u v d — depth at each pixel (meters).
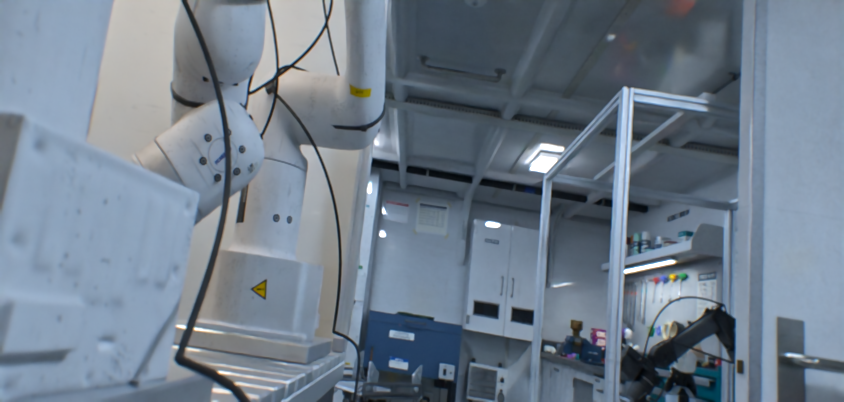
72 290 0.208
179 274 0.273
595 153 3.466
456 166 4.174
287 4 0.981
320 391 0.654
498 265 4.762
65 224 0.202
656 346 1.881
